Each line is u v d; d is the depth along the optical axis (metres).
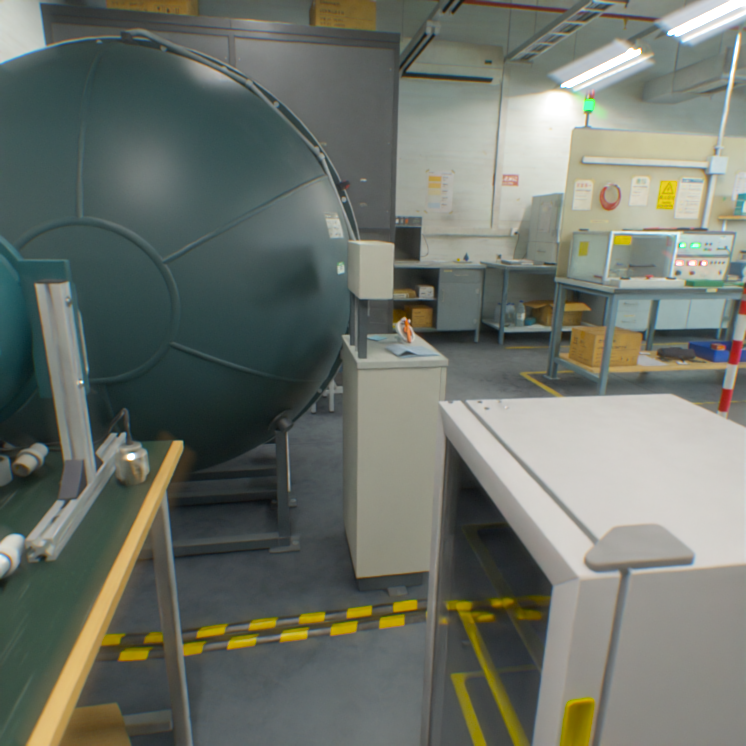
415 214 5.550
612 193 3.871
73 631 0.523
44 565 0.623
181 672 1.042
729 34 5.615
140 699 1.299
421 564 1.698
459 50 4.973
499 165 5.540
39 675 0.472
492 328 6.058
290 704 1.293
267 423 1.743
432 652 1.014
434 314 5.339
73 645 0.506
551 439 0.753
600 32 5.374
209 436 1.595
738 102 5.842
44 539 0.624
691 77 4.957
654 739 0.527
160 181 1.291
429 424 1.563
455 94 5.291
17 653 0.496
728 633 0.500
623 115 5.653
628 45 4.303
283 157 1.557
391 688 1.343
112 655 1.423
